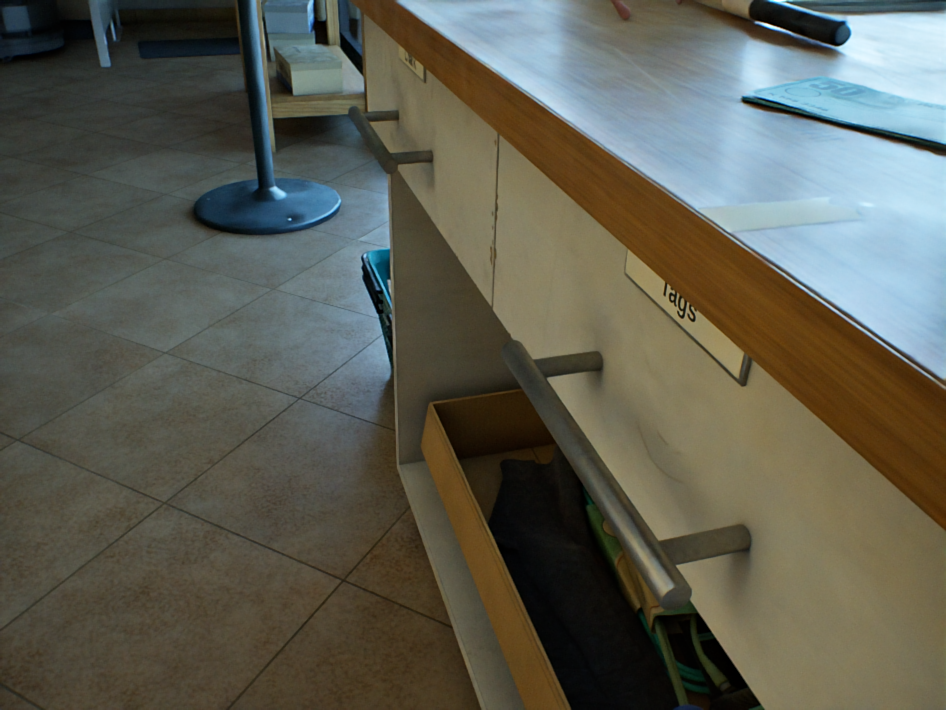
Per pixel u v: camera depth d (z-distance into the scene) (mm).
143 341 1698
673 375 339
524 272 498
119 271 1976
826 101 391
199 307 1829
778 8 561
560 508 1078
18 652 1037
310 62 2708
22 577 1144
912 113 376
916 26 595
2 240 2116
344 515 1264
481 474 1156
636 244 312
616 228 326
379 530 1237
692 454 332
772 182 297
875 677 245
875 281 228
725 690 803
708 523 327
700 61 476
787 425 270
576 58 476
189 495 1296
